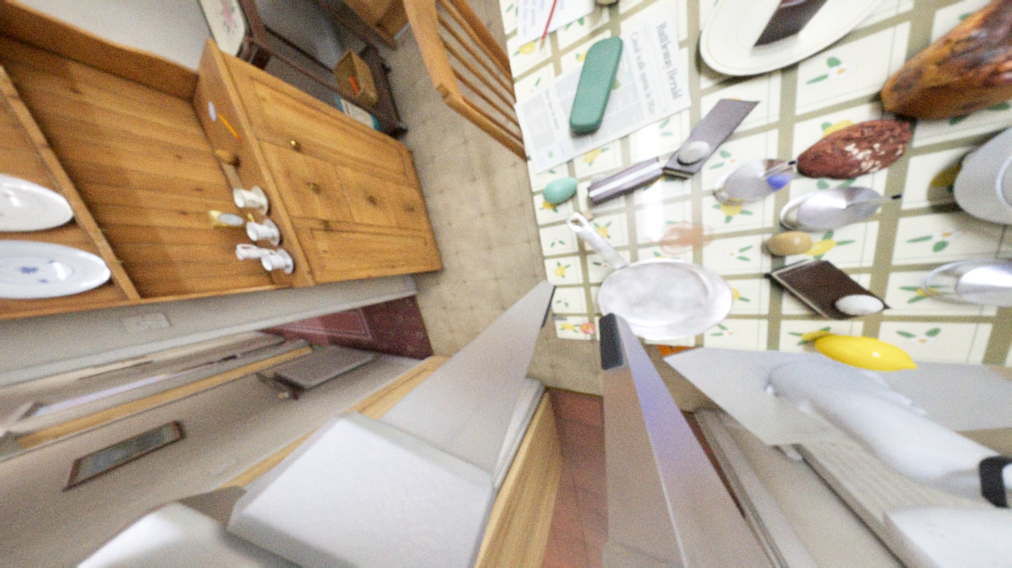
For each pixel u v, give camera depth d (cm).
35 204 63.8
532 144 45.8
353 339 275.9
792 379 46.2
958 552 21.7
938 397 40.3
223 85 74.8
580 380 140.3
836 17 25.8
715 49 30.4
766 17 28.4
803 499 70.3
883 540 57.5
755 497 71.4
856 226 30.1
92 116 72.8
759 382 52.0
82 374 320.9
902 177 27.6
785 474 78.1
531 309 6.4
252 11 80.9
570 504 178.2
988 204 23.5
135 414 179.1
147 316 79.3
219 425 150.4
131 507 96.5
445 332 188.7
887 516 26.1
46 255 64.4
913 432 30.4
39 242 64.3
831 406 38.7
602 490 158.2
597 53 34.2
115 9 80.0
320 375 198.9
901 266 29.5
